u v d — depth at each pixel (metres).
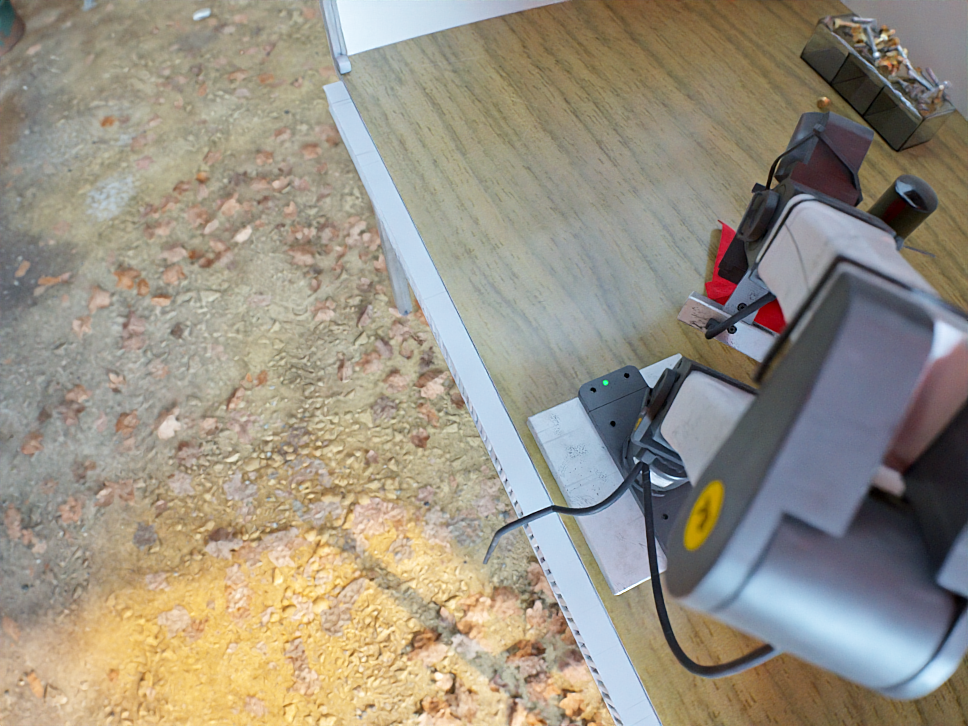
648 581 0.497
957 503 0.148
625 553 0.492
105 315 1.486
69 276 1.542
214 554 1.218
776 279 0.296
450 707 1.085
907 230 0.562
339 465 1.311
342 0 0.729
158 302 1.498
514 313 0.618
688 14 0.867
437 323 0.615
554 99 0.767
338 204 1.650
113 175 1.714
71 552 1.213
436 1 0.789
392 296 1.512
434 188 0.695
